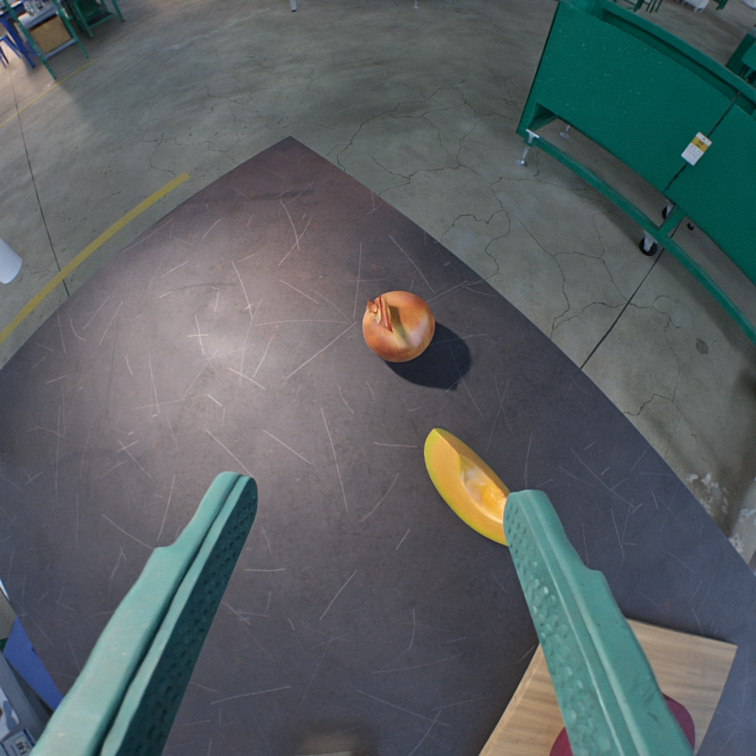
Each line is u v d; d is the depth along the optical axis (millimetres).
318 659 299
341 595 323
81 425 376
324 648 303
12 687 695
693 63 942
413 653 302
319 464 367
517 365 404
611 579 320
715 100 766
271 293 434
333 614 316
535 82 1286
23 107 2322
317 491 358
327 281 439
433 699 283
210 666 290
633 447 370
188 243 465
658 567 320
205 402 388
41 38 2086
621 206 1427
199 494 354
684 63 972
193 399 389
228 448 372
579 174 1494
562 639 60
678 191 1130
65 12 3151
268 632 307
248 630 307
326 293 434
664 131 1006
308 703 280
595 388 394
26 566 309
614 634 54
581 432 377
